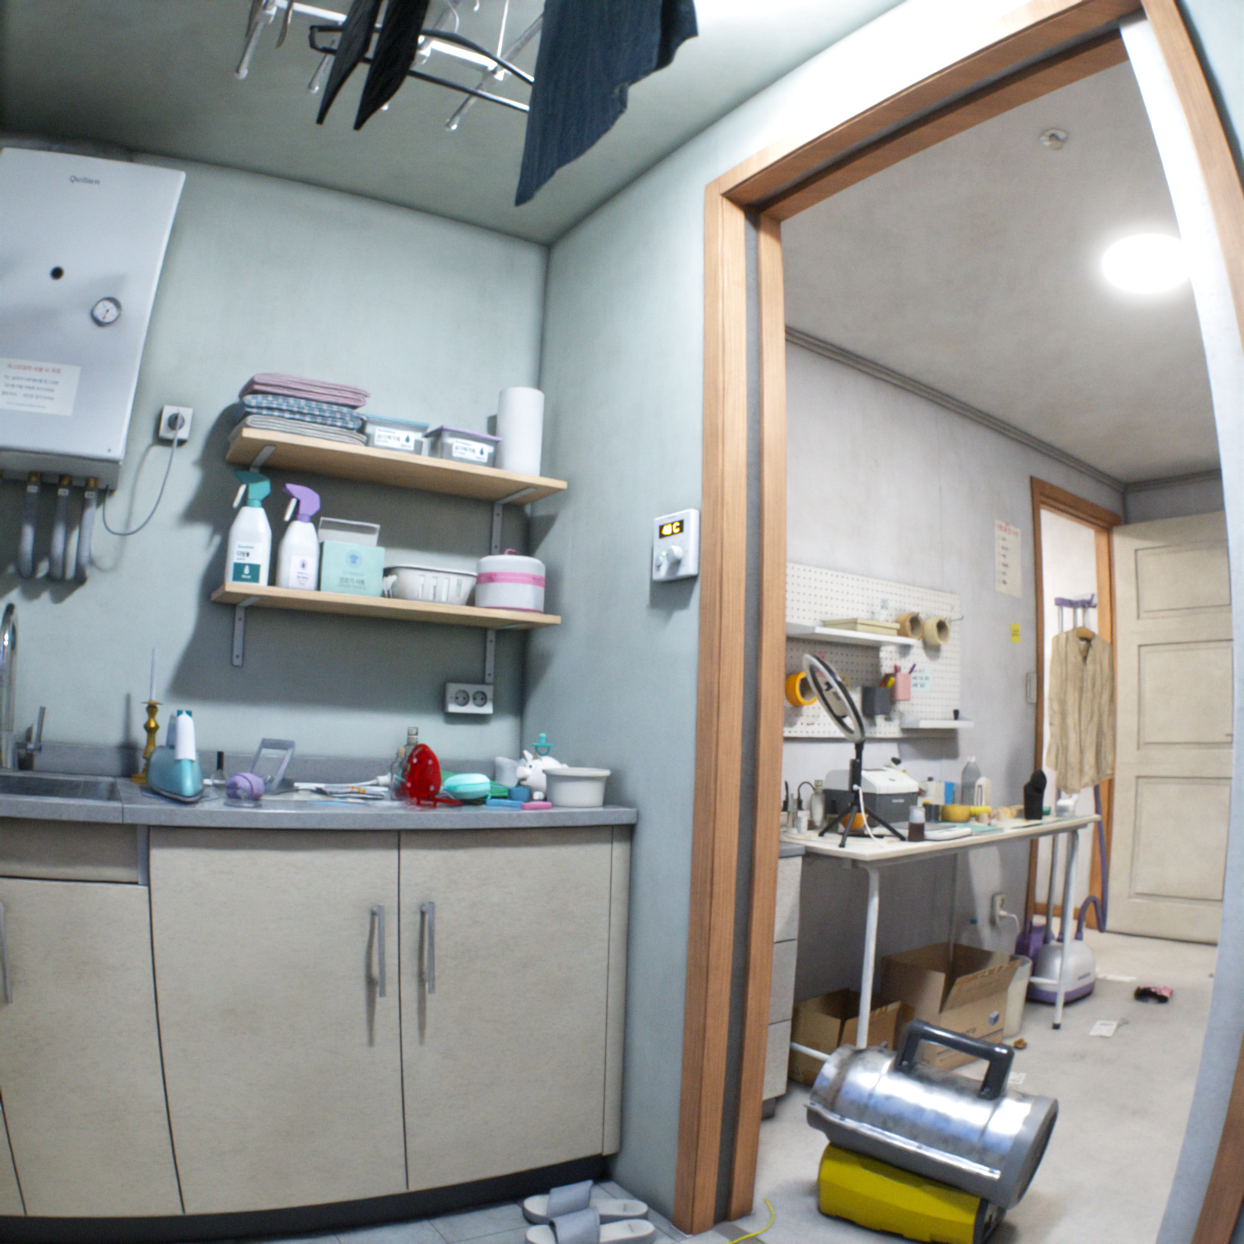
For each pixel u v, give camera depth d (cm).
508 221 218.8
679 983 162.4
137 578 171.6
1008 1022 260.3
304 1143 135.9
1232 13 76.5
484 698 214.8
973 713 329.3
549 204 210.3
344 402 182.6
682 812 166.3
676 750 169.4
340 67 84.1
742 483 165.8
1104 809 406.9
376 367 204.8
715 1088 155.2
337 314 199.3
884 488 305.6
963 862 322.9
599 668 193.9
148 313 151.4
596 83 89.0
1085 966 291.3
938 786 292.7
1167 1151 161.2
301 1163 135.0
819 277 243.6
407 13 85.9
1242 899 84.4
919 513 316.3
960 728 323.9
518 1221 154.1
